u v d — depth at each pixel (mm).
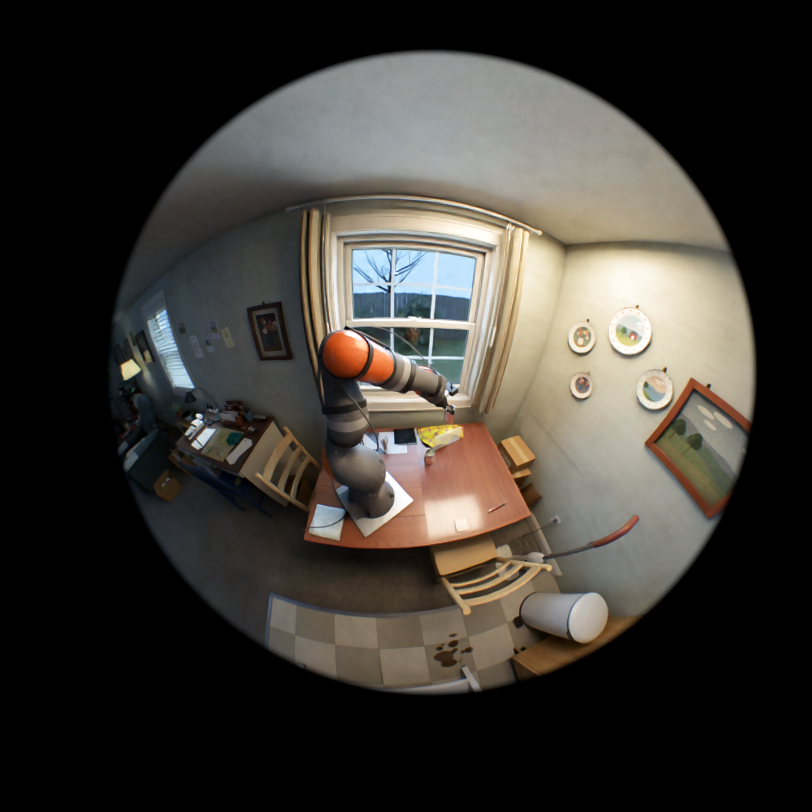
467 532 558
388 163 303
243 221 340
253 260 497
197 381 677
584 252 618
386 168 330
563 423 917
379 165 308
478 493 750
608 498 455
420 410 1223
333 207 496
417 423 1289
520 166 249
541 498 971
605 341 617
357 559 706
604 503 466
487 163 277
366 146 203
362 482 436
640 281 346
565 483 792
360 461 459
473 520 613
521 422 1390
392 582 593
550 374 1067
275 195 291
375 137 172
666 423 259
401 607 425
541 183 295
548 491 922
